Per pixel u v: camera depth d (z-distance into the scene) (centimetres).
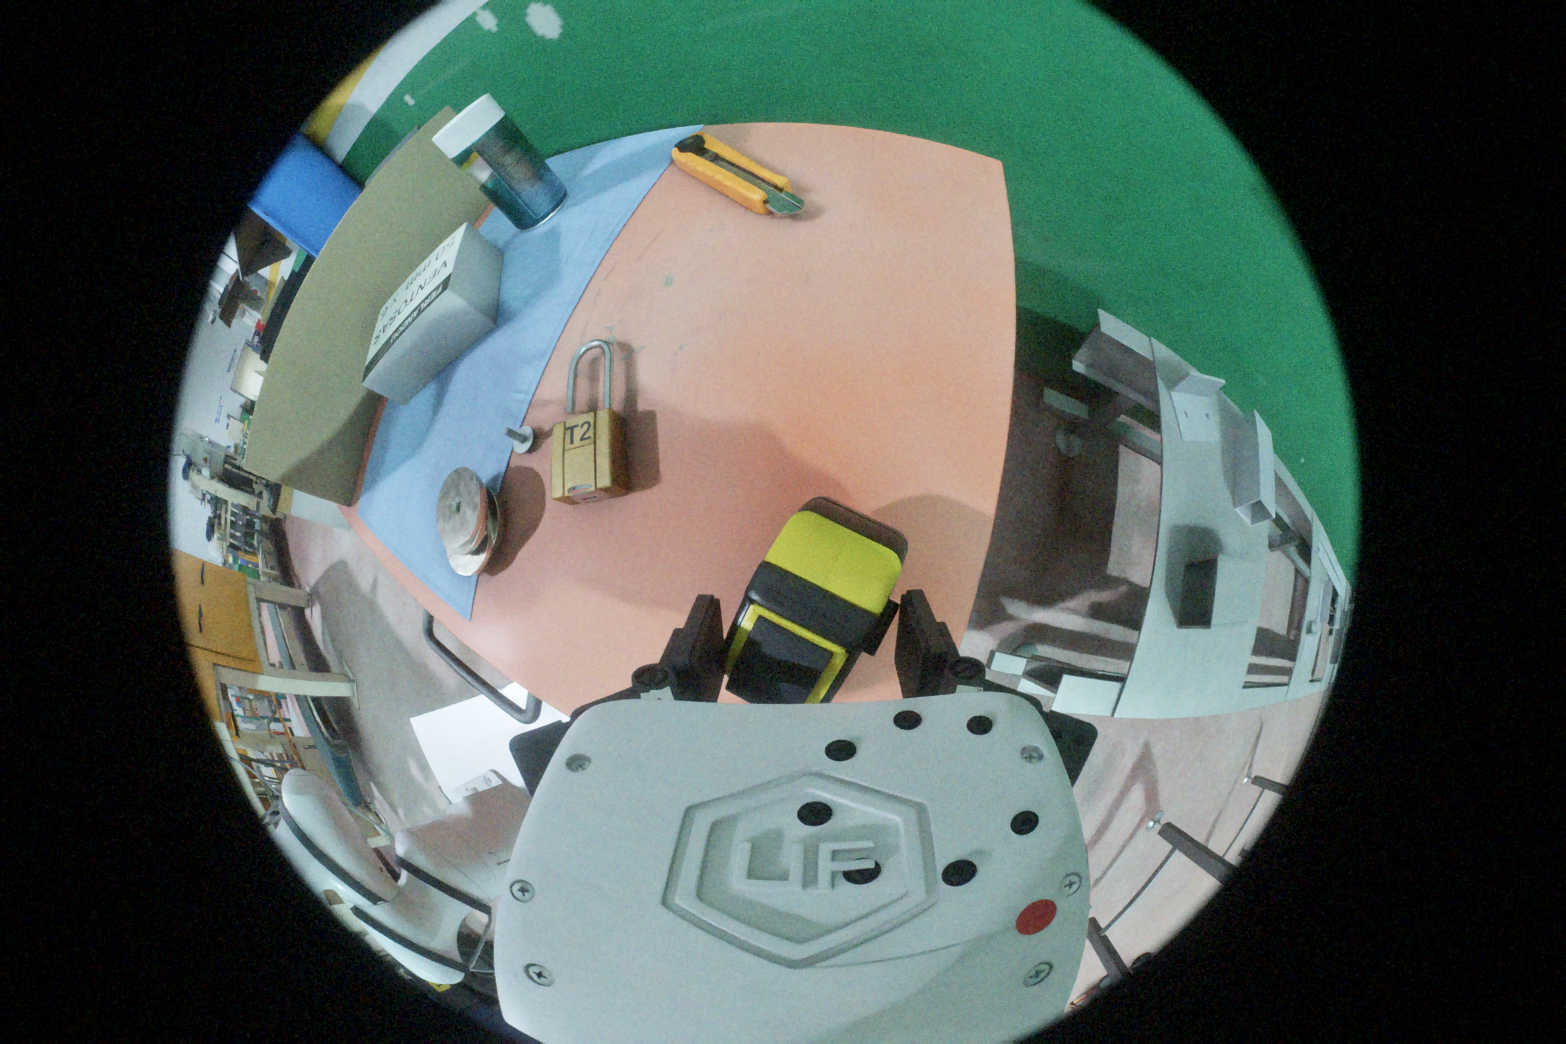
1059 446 74.4
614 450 22.6
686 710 8.2
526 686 23.0
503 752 38.5
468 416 27.7
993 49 14.2
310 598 125.9
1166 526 32.9
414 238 27.7
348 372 26.5
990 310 21.8
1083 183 27.9
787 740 7.3
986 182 23.6
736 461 22.9
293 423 19.3
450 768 39.6
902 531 20.7
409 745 93.2
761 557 21.8
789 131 28.0
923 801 5.4
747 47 25.4
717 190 27.4
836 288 23.7
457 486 22.9
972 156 24.3
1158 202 20.0
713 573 22.1
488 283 28.2
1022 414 77.7
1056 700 33.5
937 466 20.9
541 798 5.6
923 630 12.3
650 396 24.6
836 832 5.2
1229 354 30.2
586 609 23.1
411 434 29.5
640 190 29.0
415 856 14.7
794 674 13.0
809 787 6.1
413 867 13.1
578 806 5.5
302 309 15.1
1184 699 27.1
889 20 15.9
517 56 19.2
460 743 39.9
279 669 54.6
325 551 124.1
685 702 8.4
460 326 26.6
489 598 24.6
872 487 21.4
